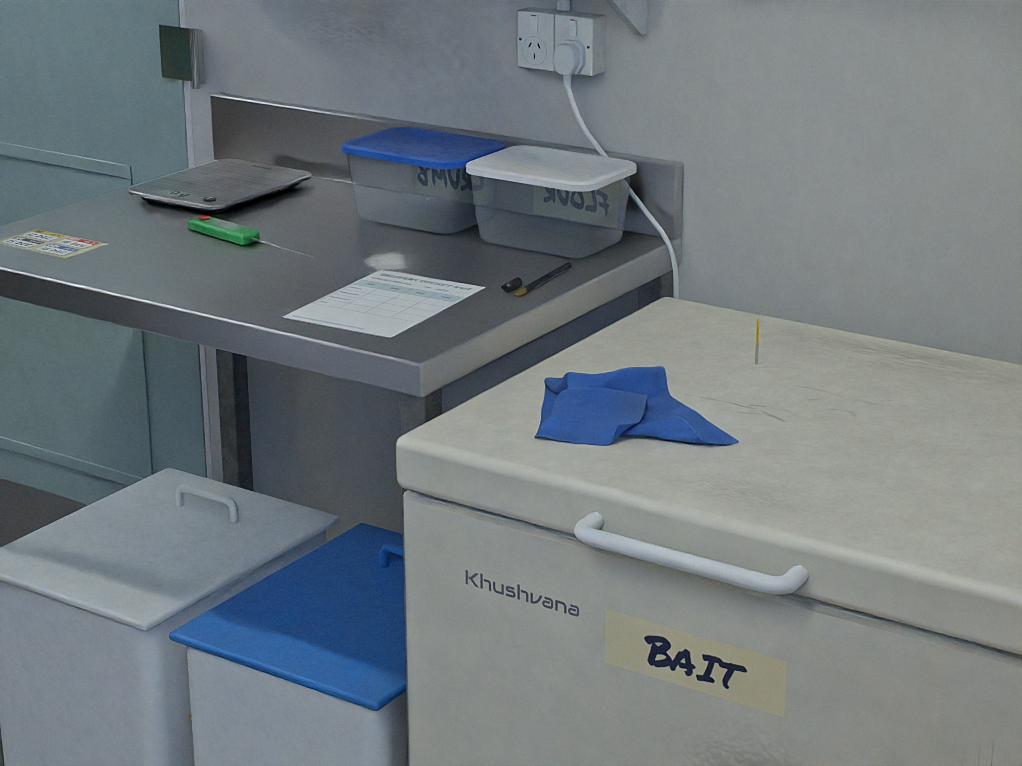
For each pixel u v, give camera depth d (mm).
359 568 2601
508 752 2101
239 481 3099
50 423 3383
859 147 2398
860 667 1824
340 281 2392
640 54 2529
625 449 2021
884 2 2326
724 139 2498
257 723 2401
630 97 2556
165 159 3049
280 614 2477
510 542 2014
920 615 1768
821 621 1833
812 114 2420
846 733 1854
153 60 3003
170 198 2687
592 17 2520
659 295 2562
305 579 2570
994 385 2194
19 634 2611
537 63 2580
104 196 2766
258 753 2416
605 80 2570
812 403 2143
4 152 3242
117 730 2556
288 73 2862
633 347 2315
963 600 1739
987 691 1757
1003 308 2356
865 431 2066
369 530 2713
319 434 3039
